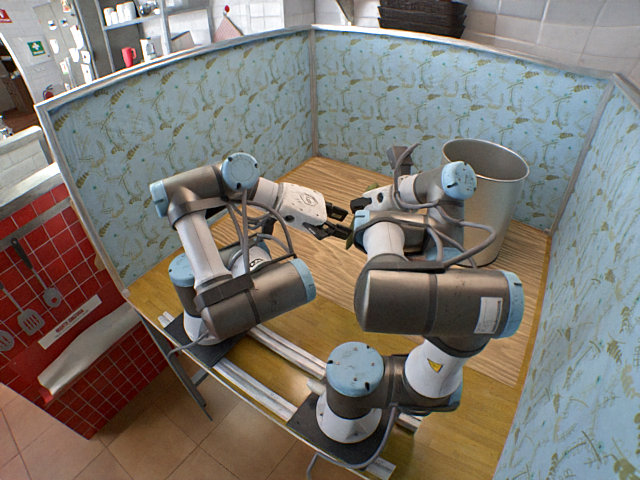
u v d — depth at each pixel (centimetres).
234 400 151.1
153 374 157.0
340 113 136.8
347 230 73.1
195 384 136.0
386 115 125.1
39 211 87.6
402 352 78.0
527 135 96.5
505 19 121.4
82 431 124.6
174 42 239.0
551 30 112.7
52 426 132.4
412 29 125.7
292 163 146.0
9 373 90.8
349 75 124.1
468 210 87.0
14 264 84.8
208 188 54.2
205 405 148.1
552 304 74.2
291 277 51.6
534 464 39.6
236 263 68.0
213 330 47.4
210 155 106.9
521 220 114.0
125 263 93.6
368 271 34.2
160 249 103.4
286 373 75.2
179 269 67.5
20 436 127.7
